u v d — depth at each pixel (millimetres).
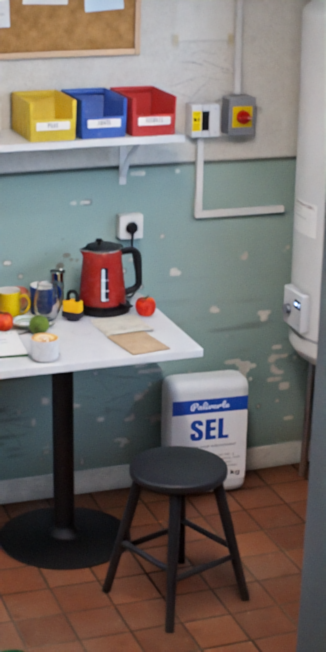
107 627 3922
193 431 4689
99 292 4329
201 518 4621
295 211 4475
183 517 4198
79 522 4529
